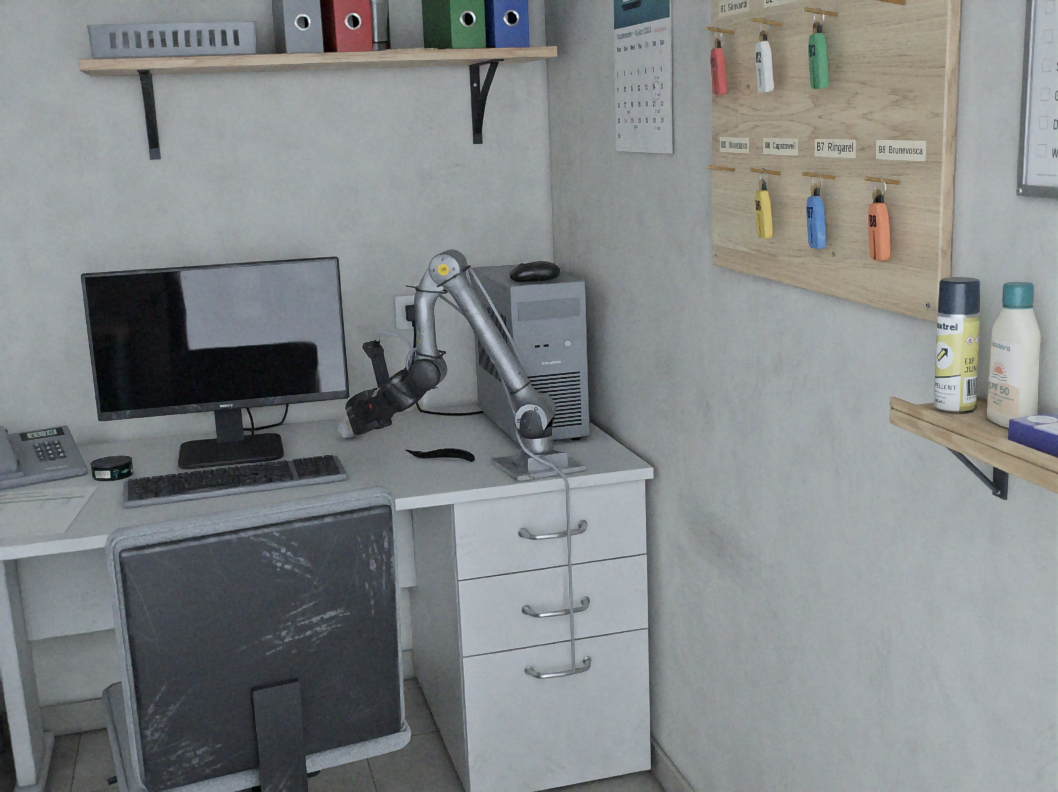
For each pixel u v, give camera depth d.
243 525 1.763
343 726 1.898
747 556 2.101
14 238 2.708
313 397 2.680
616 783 2.651
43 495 2.445
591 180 2.712
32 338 2.763
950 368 1.340
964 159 1.403
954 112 1.403
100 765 2.816
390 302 2.971
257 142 2.807
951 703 1.541
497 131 2.954
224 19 2.731
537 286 2.576
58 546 2.176
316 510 1.806
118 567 1.708
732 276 2.046
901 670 1.650
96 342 2.549
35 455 2.595
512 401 2.640
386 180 2.906
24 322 2.751
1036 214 1.293
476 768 2.525
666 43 2.205
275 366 2.648
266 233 2.856
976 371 1.346
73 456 2.607
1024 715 1.399
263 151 2.815
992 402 1.299
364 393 2.618
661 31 2.223
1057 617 1.326
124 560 1.679
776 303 1.899
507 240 3.019
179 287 2.570
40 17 2.629
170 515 2.289
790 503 1.922
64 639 2.927
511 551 2.443
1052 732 1.354
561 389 2.639
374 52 2.544
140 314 2.561
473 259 3.005
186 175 2.779
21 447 2.618
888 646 1.676
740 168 1.932
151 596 1.709
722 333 2.109
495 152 2.964
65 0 2.635
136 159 2.743
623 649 2.561
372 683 1.897
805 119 1.714
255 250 2.857
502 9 2.603
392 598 1.870
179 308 2.578
